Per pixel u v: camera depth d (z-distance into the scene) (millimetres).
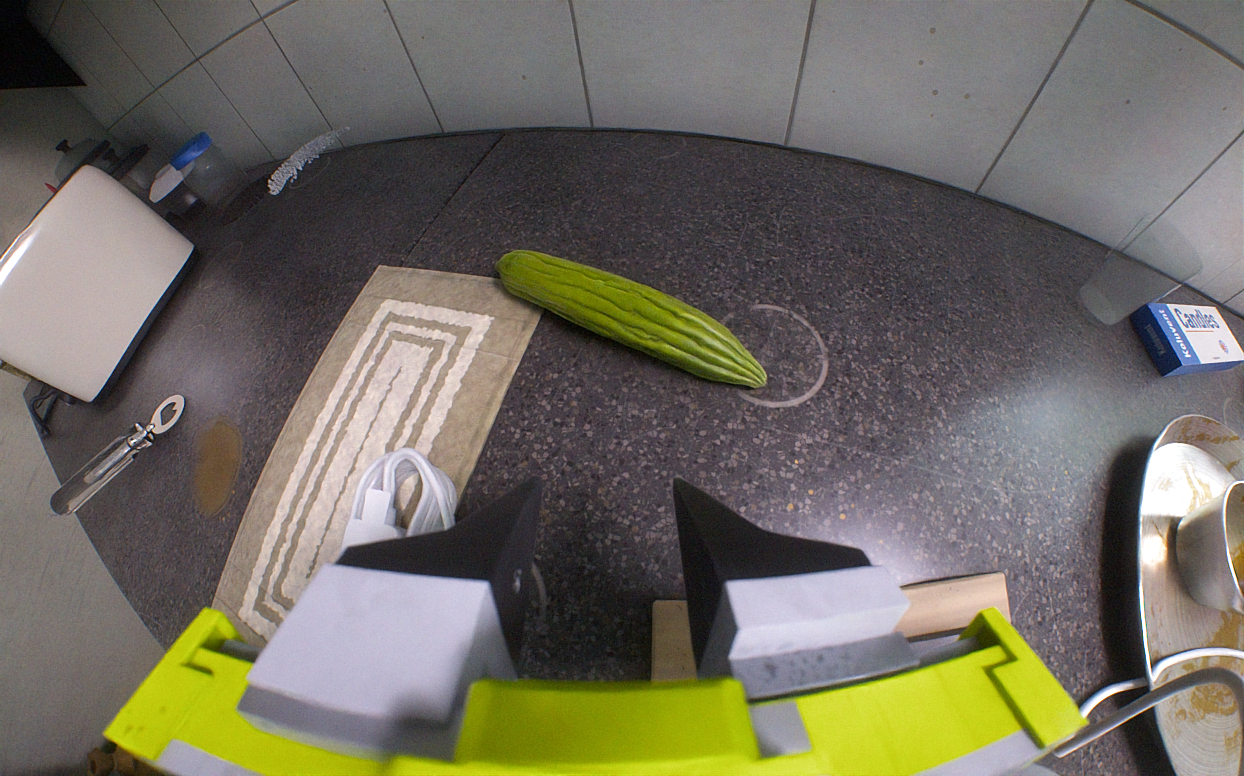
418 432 225
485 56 301
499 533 88
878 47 214
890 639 65
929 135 258
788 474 198
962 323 227
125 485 236
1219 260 182
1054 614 145
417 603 61
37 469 404
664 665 155
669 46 265
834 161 310
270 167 468
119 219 258
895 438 199
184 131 415
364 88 344
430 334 257
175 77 313
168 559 202
